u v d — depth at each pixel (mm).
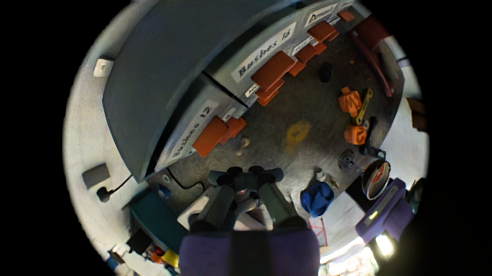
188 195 377
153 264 1140
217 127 126
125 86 57
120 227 330
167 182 368
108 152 139
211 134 129
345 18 56
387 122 209
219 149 317
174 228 427
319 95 248
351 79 215
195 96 136
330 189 285
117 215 265
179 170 356
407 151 297
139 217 320
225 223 93
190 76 51
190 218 306
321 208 272
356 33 128
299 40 156
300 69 222
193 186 357
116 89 59
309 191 309
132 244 251
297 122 273
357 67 198
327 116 256
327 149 275
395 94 165
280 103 269
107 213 178
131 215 335
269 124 284
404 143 324
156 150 117
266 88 110
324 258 1531
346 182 285
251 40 110
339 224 1234
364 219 223
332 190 278
